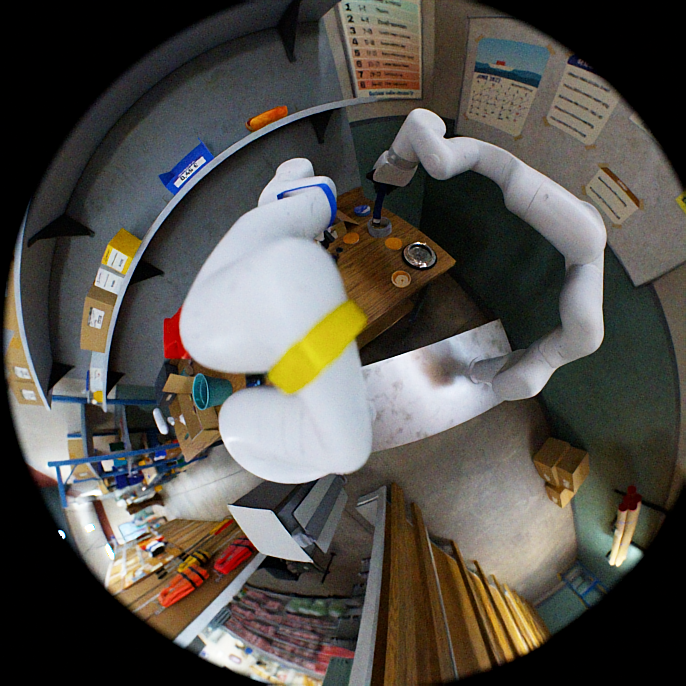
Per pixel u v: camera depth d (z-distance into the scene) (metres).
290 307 0.064
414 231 0.647
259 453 0.107
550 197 0.068
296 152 0.373
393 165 0.237
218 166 0.245
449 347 0.648
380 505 0.854
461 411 0.578
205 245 0.463
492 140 0.259
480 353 0.616
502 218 0.586
